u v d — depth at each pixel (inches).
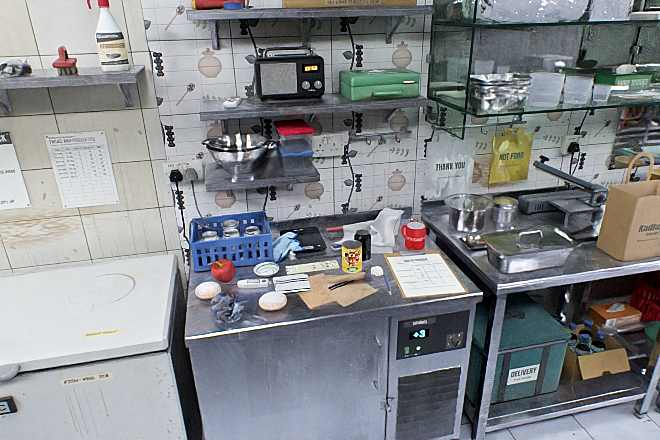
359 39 73.89
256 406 64.25
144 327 58.68
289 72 68.39
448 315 65.69
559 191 88.21
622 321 101.43
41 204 72.89
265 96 69.13
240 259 71.48
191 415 71.96
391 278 68.17
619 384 85.28
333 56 74.02
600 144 92.02
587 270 67.69
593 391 83.86
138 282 68.44
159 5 65.95
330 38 72.85
